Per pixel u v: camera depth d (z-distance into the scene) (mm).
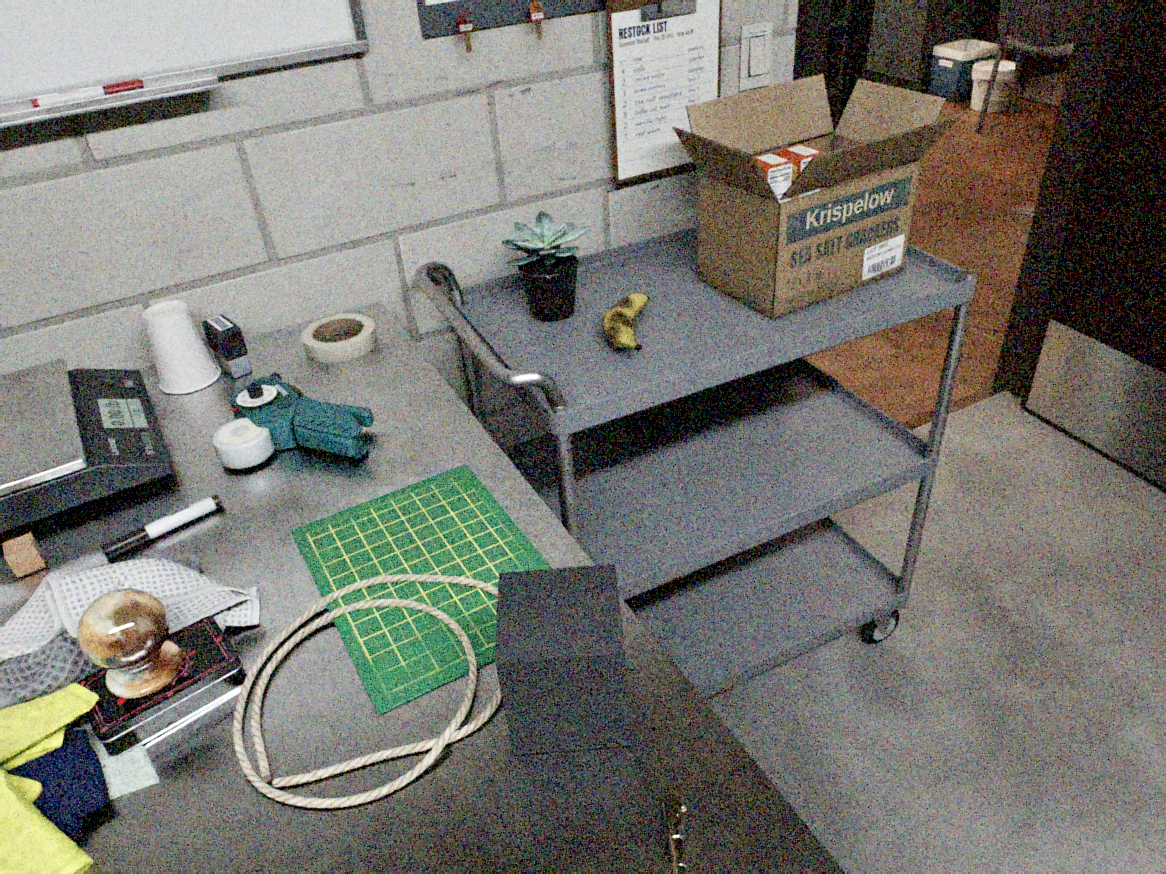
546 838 668
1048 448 2480
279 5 1183
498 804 694
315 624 858
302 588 912
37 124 1130
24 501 995
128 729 744
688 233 1661
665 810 681
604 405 1194
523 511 992
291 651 841
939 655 1905
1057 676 1838
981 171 4349
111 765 745
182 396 1253
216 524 1008
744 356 1266
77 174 1181
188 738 765
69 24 1081
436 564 925
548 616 693
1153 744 1690
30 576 954
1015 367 2673
